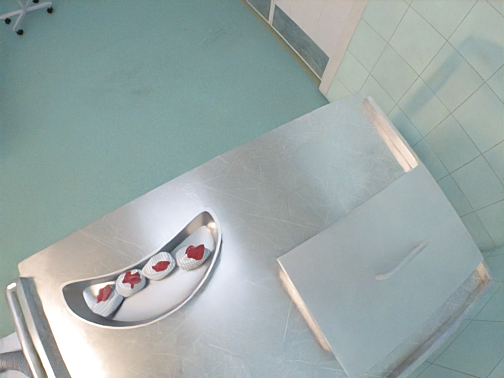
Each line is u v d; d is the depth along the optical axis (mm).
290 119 1571
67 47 1726
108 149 1453
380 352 310
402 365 344
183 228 369
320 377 343
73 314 318
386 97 1204
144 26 1808
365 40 1135
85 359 332
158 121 1526
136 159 1440
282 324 368
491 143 815
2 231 1254
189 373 338
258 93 1625
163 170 1426
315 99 1634
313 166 454
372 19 1034
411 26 890
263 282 387
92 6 1900
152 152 1458
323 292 336
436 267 351
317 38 1487
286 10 1588
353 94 513
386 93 1191
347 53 1284
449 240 366
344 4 1172
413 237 365
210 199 426
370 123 492
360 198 439
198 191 429
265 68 1699
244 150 457
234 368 344
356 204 435
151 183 1398
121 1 1921
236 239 407
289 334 363
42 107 1537
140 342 348
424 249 360
